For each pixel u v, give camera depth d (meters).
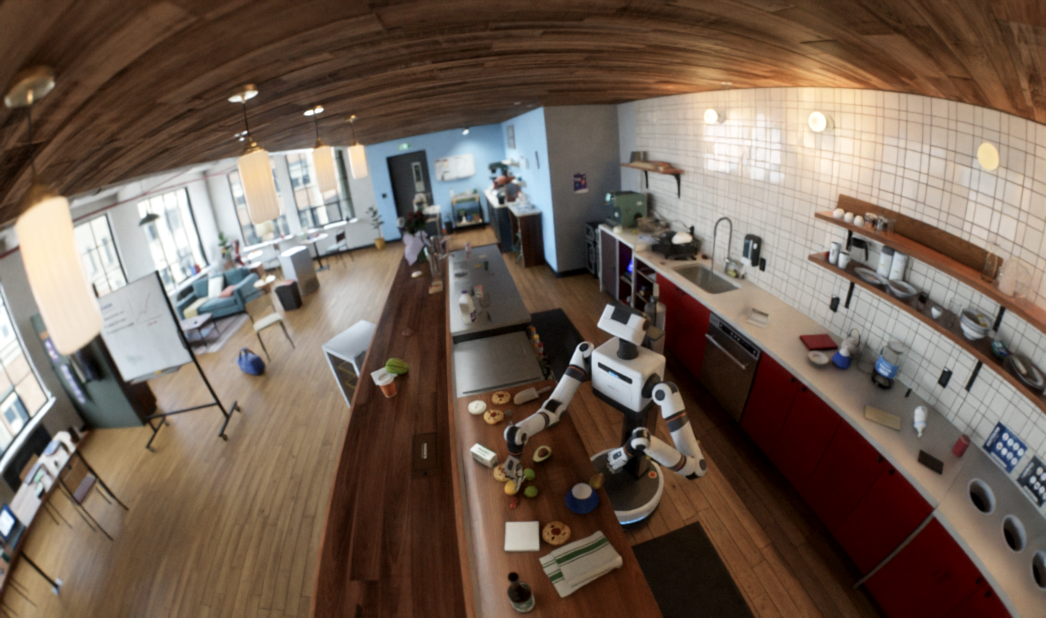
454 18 0.825
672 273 3.132
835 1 0.446
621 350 1.500
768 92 2.045
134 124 0.585
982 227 0.749
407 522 1.015
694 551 1.666
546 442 1.662
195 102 0.738
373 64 1.126
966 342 0.806
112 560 1.082
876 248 1.516
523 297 5.012
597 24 0.984
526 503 1.360
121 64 0.285
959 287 0.952
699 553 1.644
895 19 0.380
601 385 1.605
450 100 2.707
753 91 2.190
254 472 2.373
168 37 0.325
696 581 1.489
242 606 1.282
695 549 1.676
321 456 2.600
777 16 0.674
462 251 4.201
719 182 2.965
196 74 0.558
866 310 1.663
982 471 0.644
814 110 1.700
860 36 0.593
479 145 8.132
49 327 0.221
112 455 2.163
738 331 2.296
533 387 1.986
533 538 1.187
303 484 2.314
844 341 1.746
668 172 3.457
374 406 1.567
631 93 3.222
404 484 1.161
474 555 1.151
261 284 5.536
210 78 0.627
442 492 1.128
